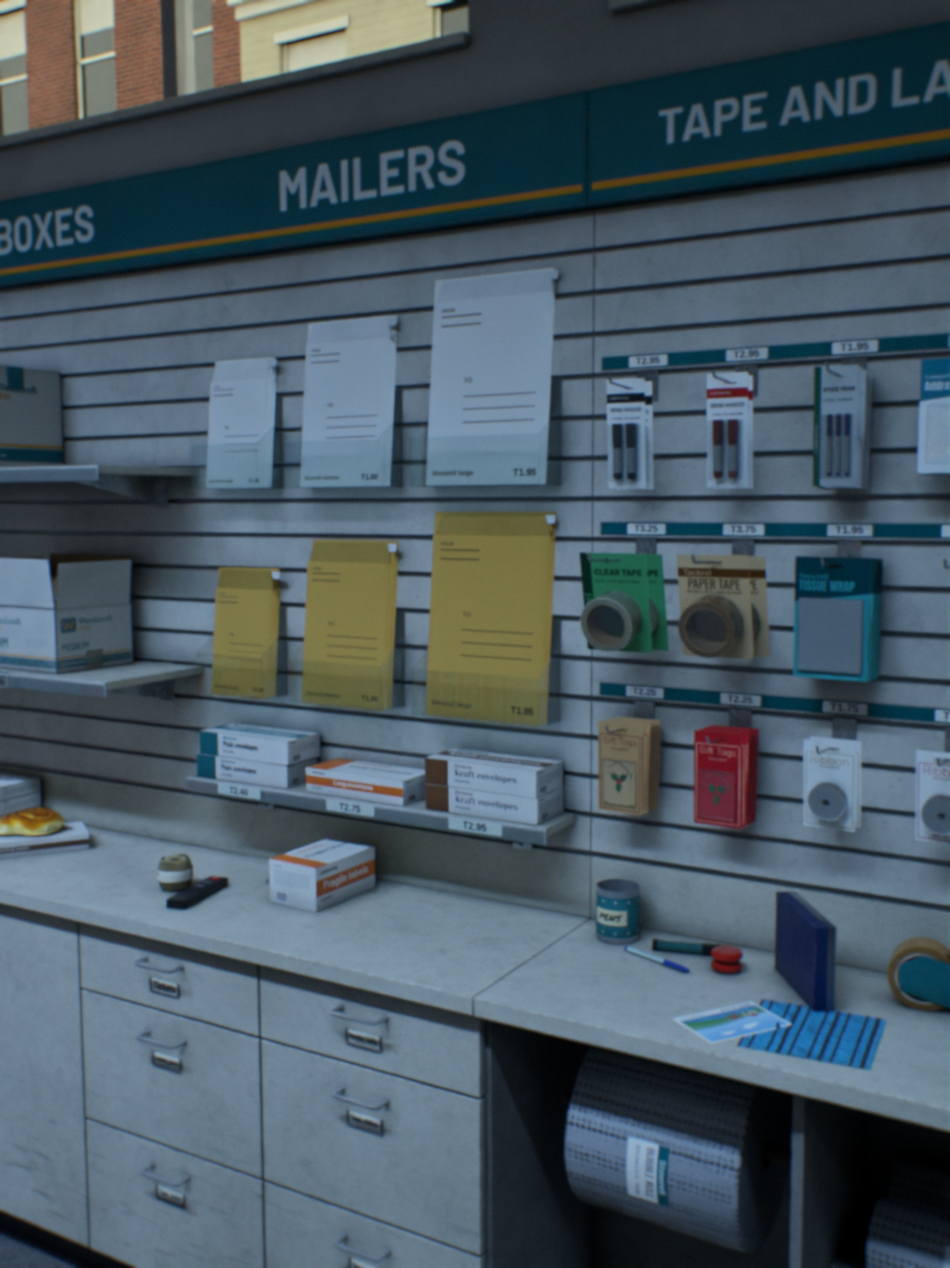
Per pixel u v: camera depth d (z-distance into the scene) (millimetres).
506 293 2393
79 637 2815
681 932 2344
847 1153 2085
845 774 2057
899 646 2092
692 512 2257
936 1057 1829
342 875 2543
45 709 3212
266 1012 2329
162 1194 2517
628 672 2351
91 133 2955
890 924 2143
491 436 2400
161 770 3004
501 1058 2134
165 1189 2511
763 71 2090
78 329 3011
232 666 2783
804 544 2169
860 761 2084
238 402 2728
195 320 2819
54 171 3029
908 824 2112
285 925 2409
